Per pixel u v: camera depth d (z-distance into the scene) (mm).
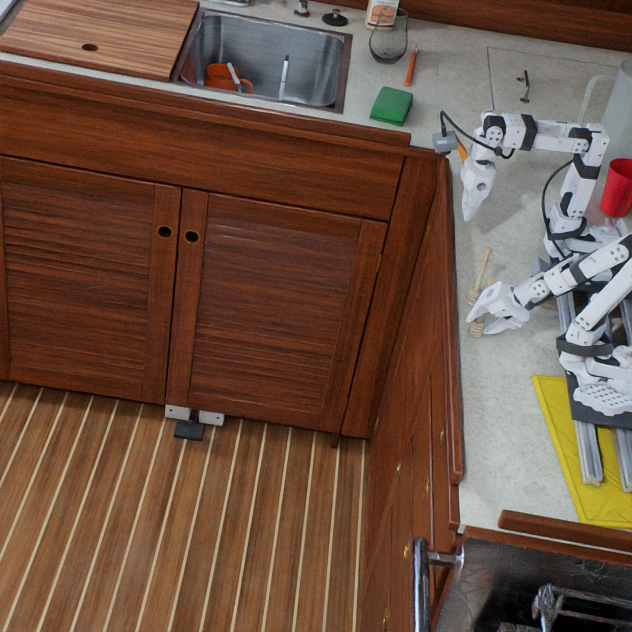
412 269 2261
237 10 2446
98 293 2386
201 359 2481
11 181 2217
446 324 1608
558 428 1487
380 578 1977
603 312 1415
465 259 1790
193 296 2357
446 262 1727
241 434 2637
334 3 2547
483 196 1637
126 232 2268
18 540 2301
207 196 2187
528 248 1844
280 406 2549
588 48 2557
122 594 2231
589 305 1424
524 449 1449
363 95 2210
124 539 2339
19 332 2472
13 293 2398
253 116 2049
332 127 2049
